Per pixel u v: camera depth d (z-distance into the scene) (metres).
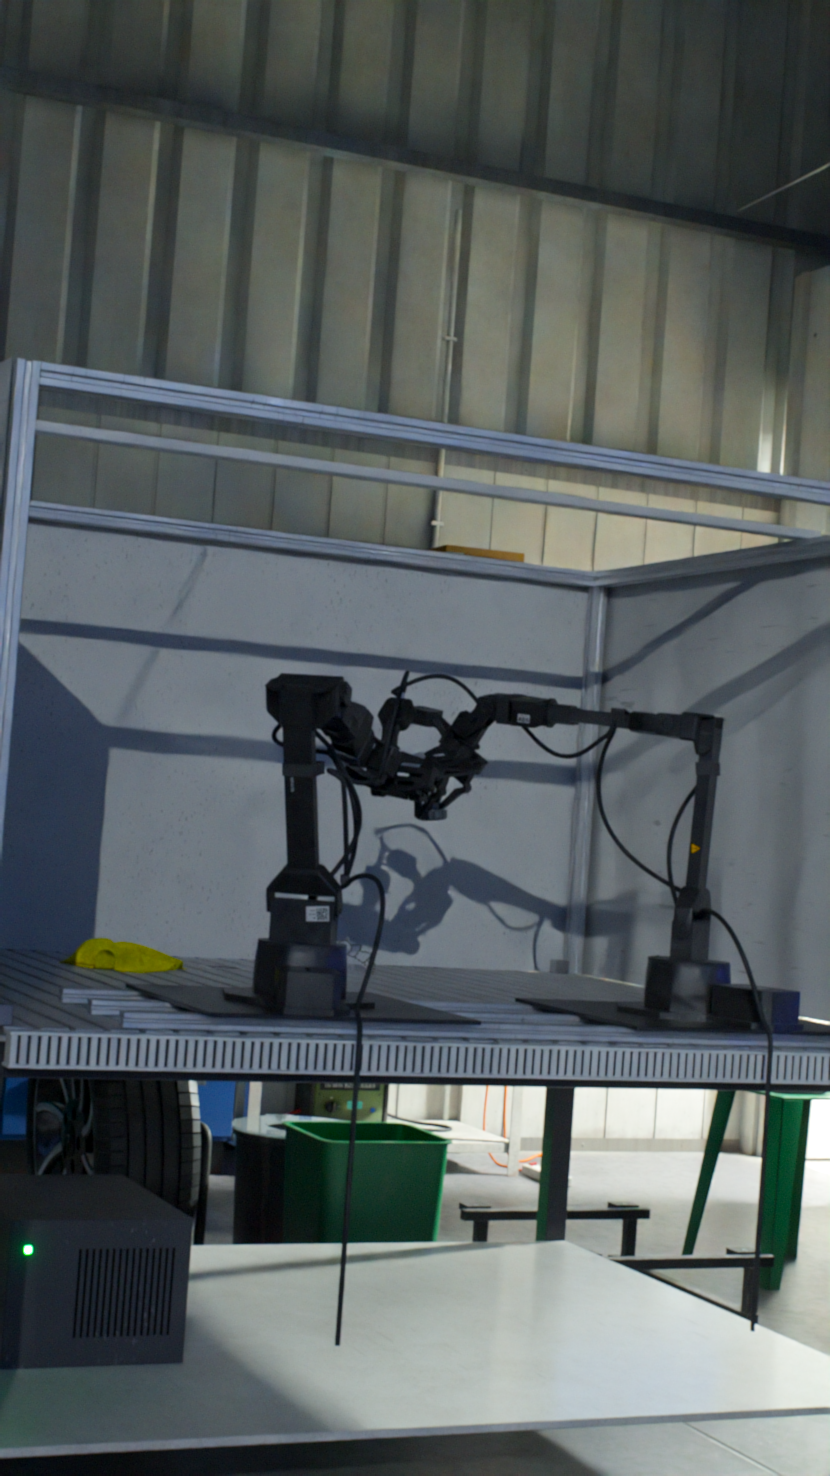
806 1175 7.052
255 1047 2.765
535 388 7.276
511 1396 3.139
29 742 4.001
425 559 4.288
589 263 7.395
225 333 6.866
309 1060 2.795
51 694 4.018
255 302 6.878
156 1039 2.714
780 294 7.703
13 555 2.683
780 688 3.857
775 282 7.695
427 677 3.497
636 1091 7.314
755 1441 3.857
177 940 4.112
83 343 6.665
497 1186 6.401
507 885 4.387
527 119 7.305
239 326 6.875
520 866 4.403
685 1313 3.773
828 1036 3.165
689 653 4.149
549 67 7.315
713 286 7.592
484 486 3.505
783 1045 3.133
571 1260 4.169
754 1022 3.091
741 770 3.944
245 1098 6.291
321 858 4.236
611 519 7.296
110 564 4.064
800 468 7.471
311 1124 4.620
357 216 7.021
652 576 4.228
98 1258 3.143
